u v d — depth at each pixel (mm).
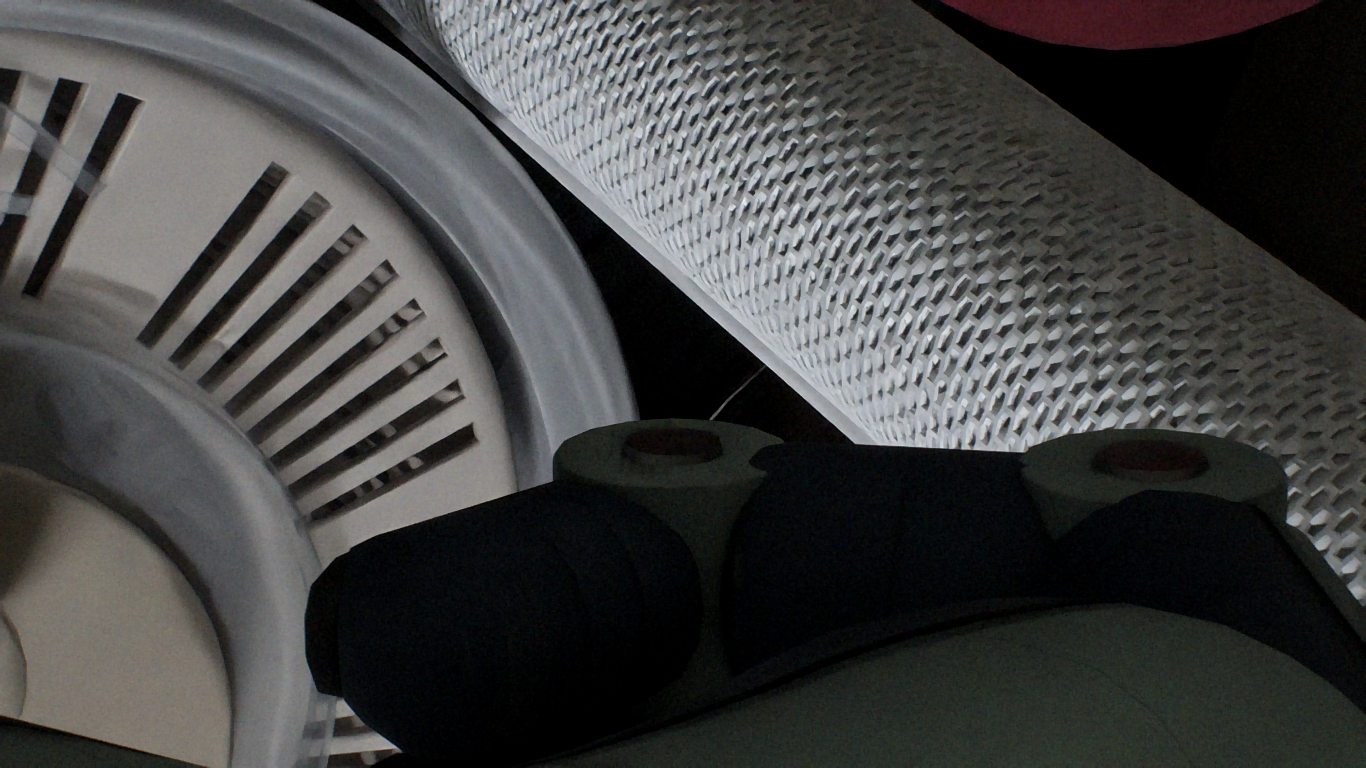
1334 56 675
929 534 152
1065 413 313
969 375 322
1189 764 106
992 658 109
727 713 107
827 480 154
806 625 153
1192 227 323
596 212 391
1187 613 134
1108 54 666
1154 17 524
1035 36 516
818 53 353
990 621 112
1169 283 314
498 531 148
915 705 106
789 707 106
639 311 597
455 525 149
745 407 572
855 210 338
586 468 156
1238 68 690
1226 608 133
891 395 333
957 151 336
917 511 153
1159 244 321
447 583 145
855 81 348
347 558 151
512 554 147
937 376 326
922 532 152
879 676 108
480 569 146
